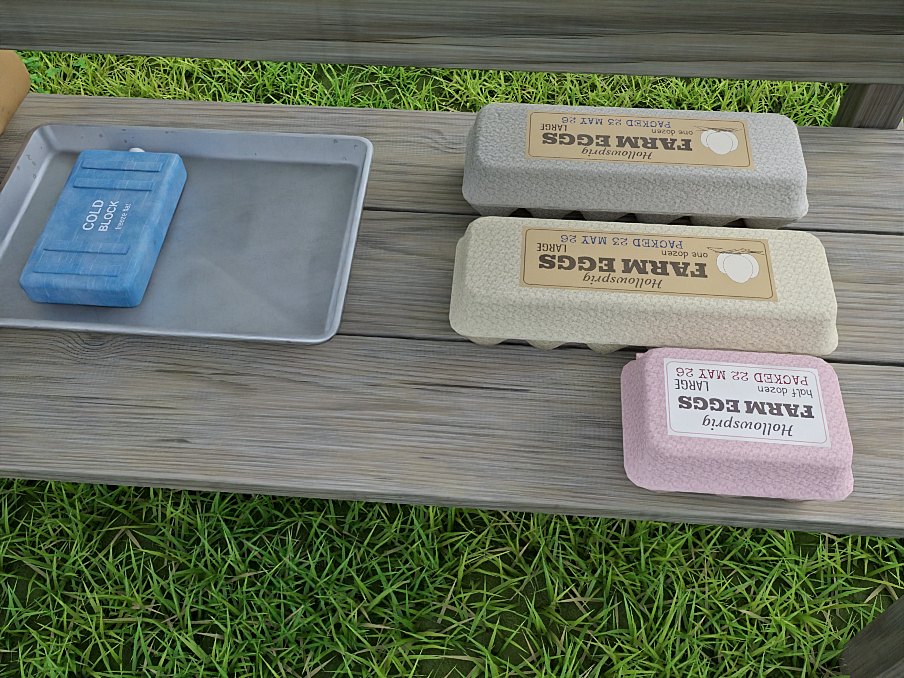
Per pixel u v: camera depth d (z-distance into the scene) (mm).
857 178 807
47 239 725
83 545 876
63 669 793
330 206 792
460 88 1285
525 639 828
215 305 726
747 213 729
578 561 843
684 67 270
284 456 643
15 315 722
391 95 1303
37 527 901
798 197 719
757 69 269
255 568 872
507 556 876
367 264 753
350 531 894
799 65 267
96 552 884
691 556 871
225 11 267
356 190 800
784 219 730
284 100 1299
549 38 266
